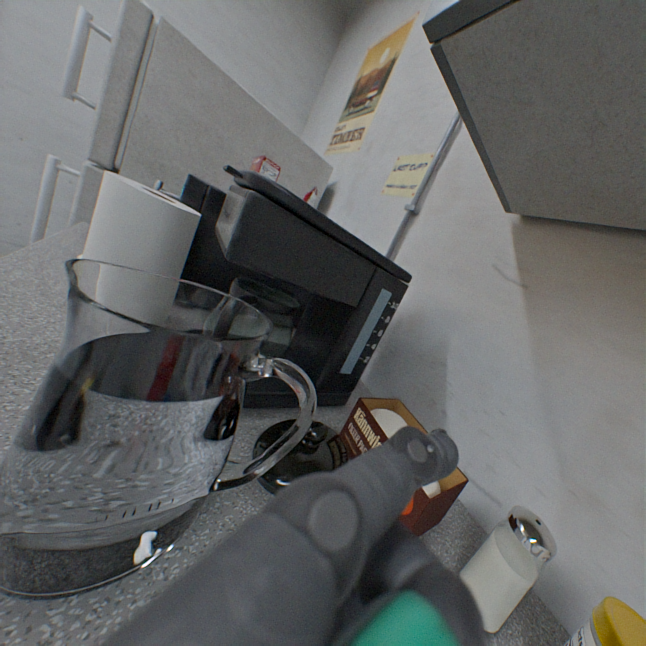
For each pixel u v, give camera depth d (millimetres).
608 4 166
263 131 858
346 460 338
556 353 398
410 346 613
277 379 409
